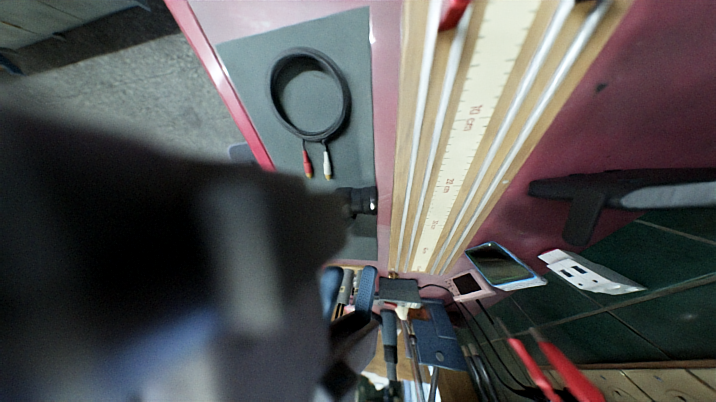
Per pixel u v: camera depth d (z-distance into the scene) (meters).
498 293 0.397
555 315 0.294
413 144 0.155
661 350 0.184
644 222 0.194
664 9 0.096
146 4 0.631
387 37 0.120
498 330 0.437
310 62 0.135
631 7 0.097
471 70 0.116
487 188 0.182
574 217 0.137
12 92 0.985
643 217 0.194
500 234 0.250
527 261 0.289
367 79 0.137
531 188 0.177
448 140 0.152
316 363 0.058
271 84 0.140
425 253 0.292
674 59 0.109
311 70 0.138
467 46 0.109
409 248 0.280
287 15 0.119
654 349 0.188
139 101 0.915
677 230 0.172
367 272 0.207
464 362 0.346
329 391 0.090
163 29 0.681
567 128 0.144
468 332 0.586
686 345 0.169
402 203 0.215
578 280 0.201
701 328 0.161
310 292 0.058
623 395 0.194
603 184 0.124
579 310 0.258
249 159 0.825
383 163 0.193
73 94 0.940
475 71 0.116
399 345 0.777
